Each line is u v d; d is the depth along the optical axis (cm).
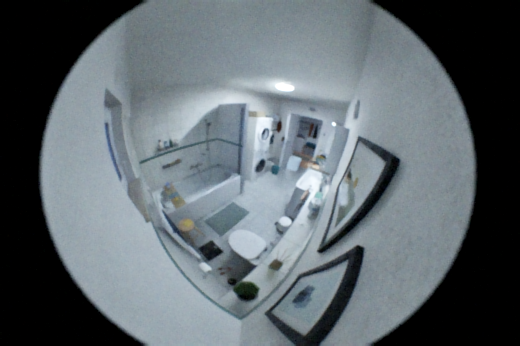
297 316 5.5
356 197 25.9
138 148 114.2
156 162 151.9
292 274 36.7
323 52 32.7
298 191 179.1
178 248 78.5
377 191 14.4
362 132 43.9
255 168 298.6
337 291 5.9
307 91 165.1
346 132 104.6
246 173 314.4
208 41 28.4
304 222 86.3
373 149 21.3
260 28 19.4
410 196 5.3
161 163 161.0
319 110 305.5
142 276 7.3
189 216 169.5
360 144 40.0
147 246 23.9
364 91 38.0
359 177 30.0
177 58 39.4
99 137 10.0
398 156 10.4
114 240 7.2
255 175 319.7
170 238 79.7
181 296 12.3
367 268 6.2
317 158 282.1
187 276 33.6
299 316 5.2
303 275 22.1
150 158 139.5
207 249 141.7
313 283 14.4
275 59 62.8
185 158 200.1
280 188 306.4
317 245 39.9
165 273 19.1
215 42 31.5
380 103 18.0
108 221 8.6
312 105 311.0
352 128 84.4
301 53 43.4
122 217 17.7
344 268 10.3
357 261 8.8
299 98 263.8
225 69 91.9
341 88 90.4
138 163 110.8
